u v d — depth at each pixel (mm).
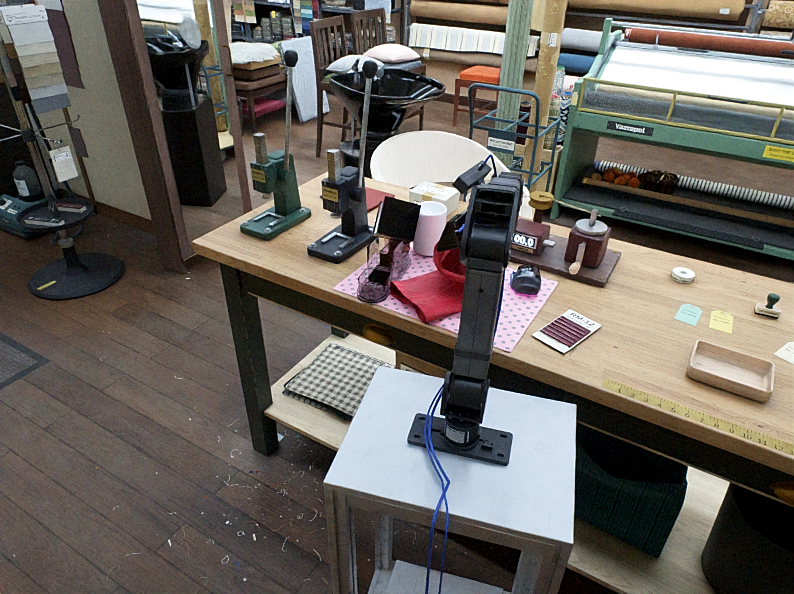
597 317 1337
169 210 2946
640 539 1553
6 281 3071
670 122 3190
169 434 2187
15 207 3419
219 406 2318
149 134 2734
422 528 1868
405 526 1874
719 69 3371
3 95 3448
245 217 1747
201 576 1719
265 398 1979
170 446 2138
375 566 1600
